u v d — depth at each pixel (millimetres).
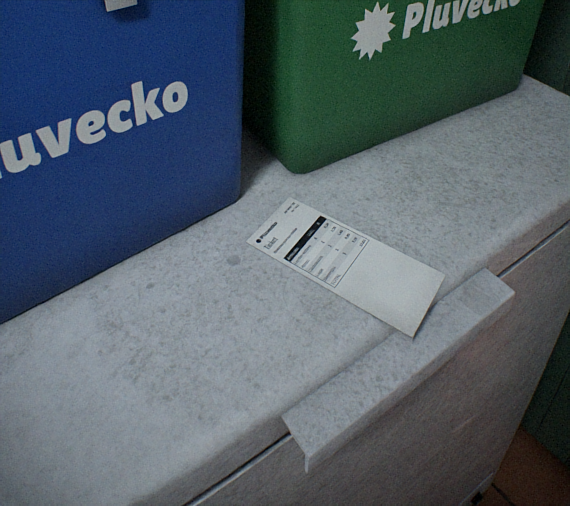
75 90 387
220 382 401
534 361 821
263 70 574
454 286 494
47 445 358
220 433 373
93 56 385
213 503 407
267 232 522
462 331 462
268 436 403
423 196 570
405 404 559
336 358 423
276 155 609
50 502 327
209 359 415
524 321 691
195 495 379
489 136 660
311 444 385
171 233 514
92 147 417
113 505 333
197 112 468
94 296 461
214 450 370
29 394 388
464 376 638
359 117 595
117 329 436
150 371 407
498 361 698
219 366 411
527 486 1138
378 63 570
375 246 510
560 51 914
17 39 346
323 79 537
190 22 424
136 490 341
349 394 415
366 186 581
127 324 439
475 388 687
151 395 392
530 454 1199
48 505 325
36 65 361
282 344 427
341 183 584
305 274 481
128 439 365
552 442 1178
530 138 658
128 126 428
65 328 435
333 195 568
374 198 566
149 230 493
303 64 516
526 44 705
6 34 340
